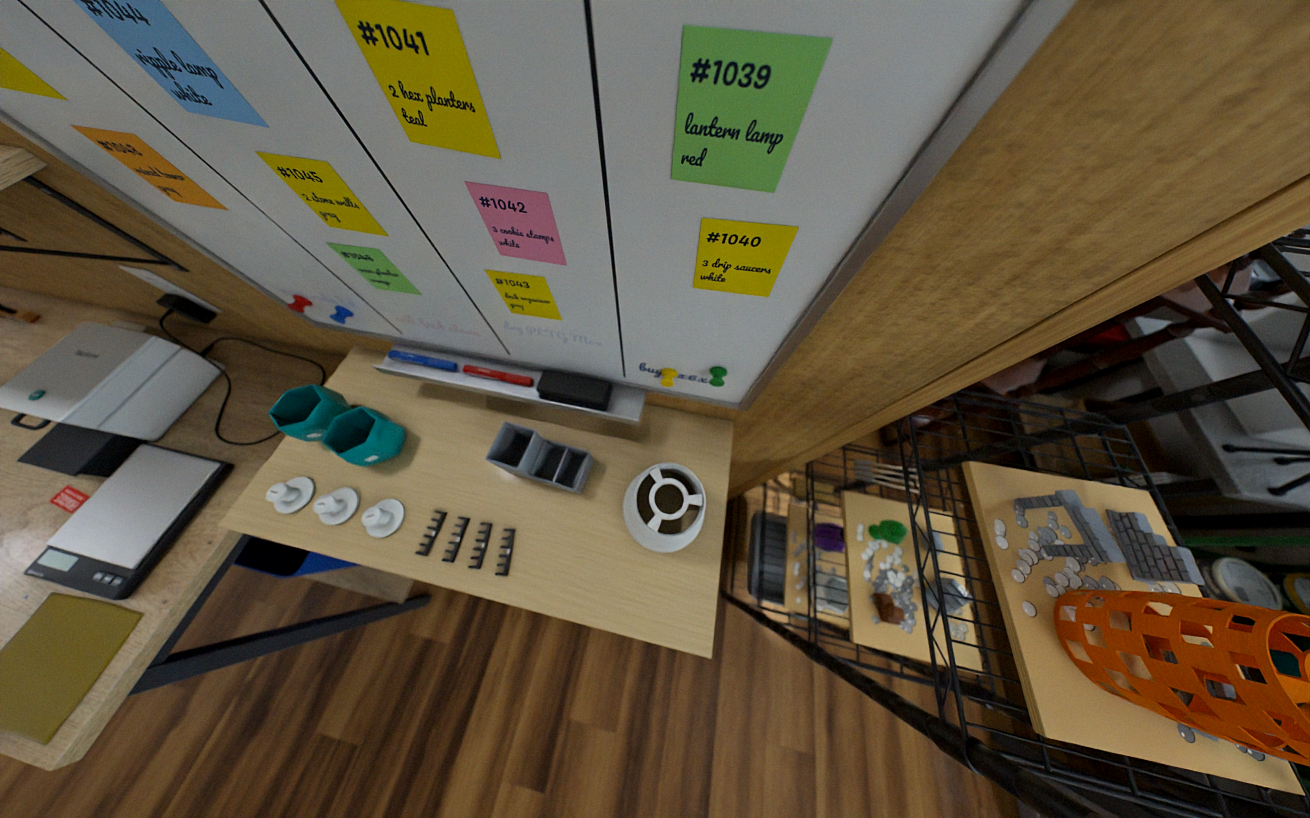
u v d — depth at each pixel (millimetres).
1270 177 173
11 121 311
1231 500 1000
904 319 312
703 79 177
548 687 1185
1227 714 257
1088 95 161
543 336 467
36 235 554
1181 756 317
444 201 290
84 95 272
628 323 395
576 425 616
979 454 685
